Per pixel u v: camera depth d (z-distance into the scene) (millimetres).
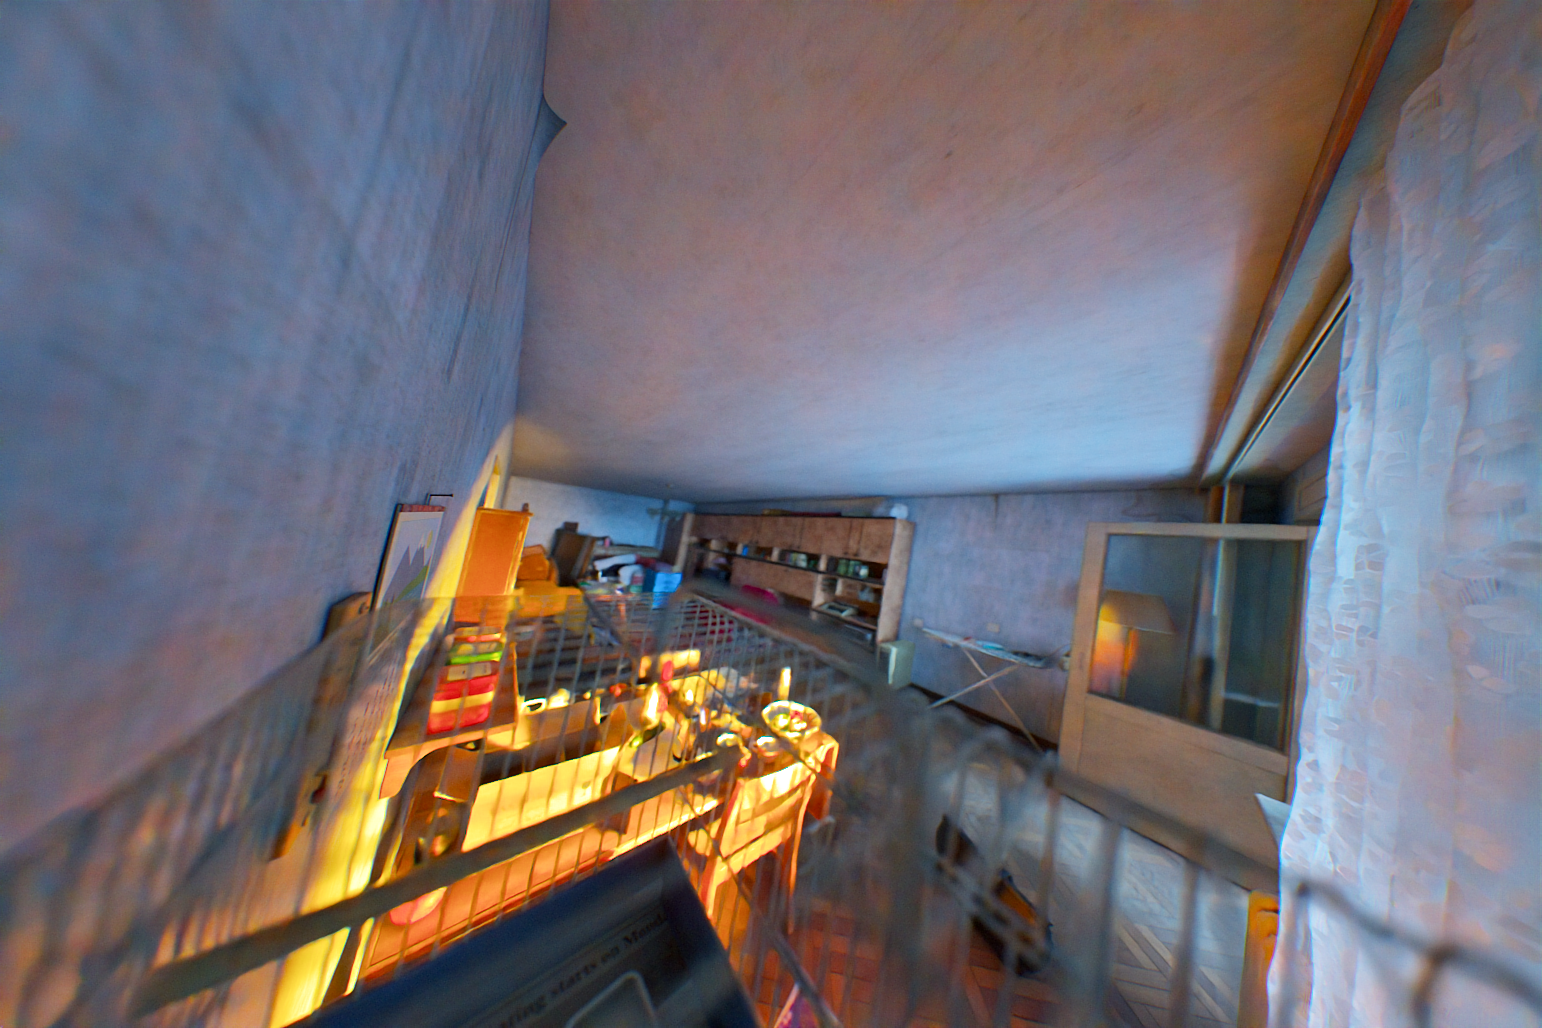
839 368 1156
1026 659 2358
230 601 125
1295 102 417
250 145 93
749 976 980
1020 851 1507
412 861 685
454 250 276
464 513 756
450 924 589
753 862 1324
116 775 98
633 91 475
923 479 2716
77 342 68
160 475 90
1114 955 1134
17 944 83
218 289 93
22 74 54
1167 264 648
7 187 55
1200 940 1212
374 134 143
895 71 427
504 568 1053
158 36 69
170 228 79
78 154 62
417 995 160
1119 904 1313
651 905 228
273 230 106
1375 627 363
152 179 73
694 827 1064
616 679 94
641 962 197
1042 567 2618
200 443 99
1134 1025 963
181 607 106
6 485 63
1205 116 438
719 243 709
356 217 144
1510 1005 221
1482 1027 207
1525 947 200
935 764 2071
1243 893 1417
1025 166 514
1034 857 1484
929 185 555
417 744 61
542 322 1071
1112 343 886
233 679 137
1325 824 385
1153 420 1289
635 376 1390
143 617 95
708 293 861
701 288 846
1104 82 417
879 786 1825
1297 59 383
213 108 82
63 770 84
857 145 510
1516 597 242
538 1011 174
